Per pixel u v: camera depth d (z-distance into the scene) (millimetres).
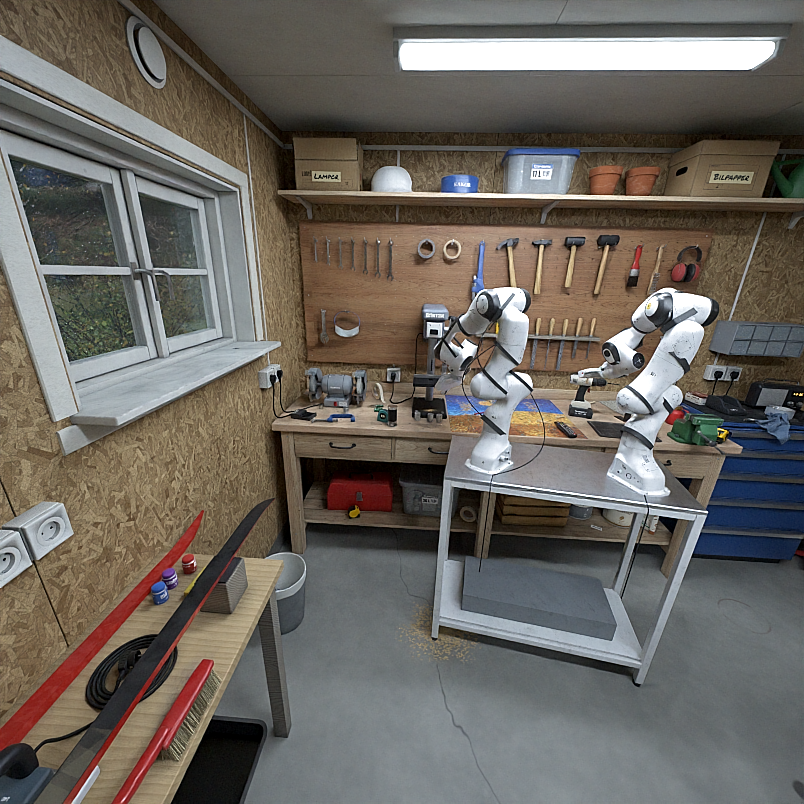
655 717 1470
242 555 1785
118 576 1033
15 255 728
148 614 980
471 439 1771
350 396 2237
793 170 1839
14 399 746
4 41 692
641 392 1296
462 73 1395
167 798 647
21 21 727
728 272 2116
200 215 1558
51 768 648
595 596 1719
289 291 2247
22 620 781
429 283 2216
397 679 1582
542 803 1221
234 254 1678
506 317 1319
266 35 1202
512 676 1607
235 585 998
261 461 1954
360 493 2300
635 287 2150
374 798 1221
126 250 1185
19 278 737
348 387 2141
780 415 1999
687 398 2325
